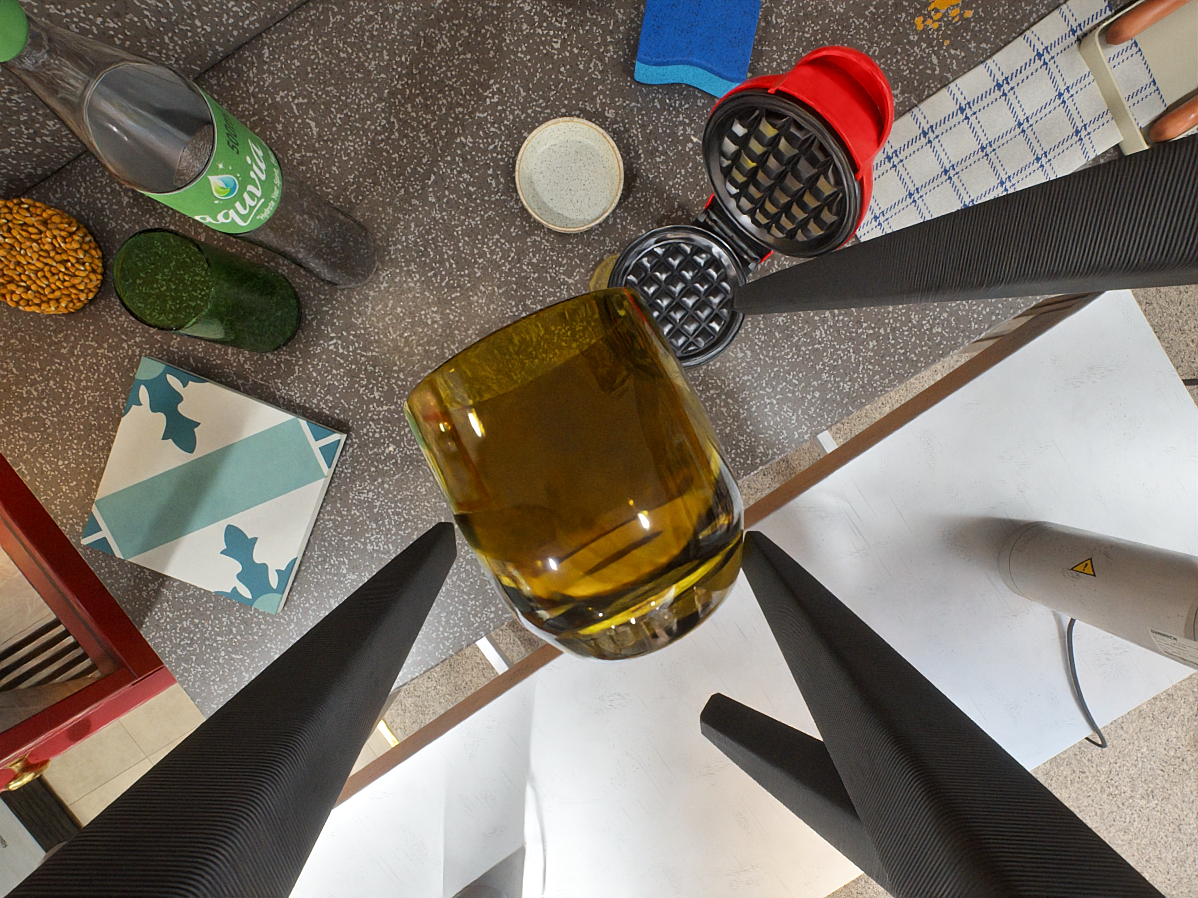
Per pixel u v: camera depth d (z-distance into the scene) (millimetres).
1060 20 376
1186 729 1423
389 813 481
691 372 403
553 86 380
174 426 392
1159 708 1416
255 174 245
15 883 1241
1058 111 379
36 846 1303
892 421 474
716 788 482
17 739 371
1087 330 440
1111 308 438
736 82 360
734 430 408
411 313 396
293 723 58
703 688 471
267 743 55
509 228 390
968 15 377
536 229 390
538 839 485
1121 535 460
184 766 52
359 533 414
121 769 1400
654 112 382
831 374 404
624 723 474
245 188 242
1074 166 386
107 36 323
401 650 85
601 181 380
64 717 401
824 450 1199
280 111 379
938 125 383
